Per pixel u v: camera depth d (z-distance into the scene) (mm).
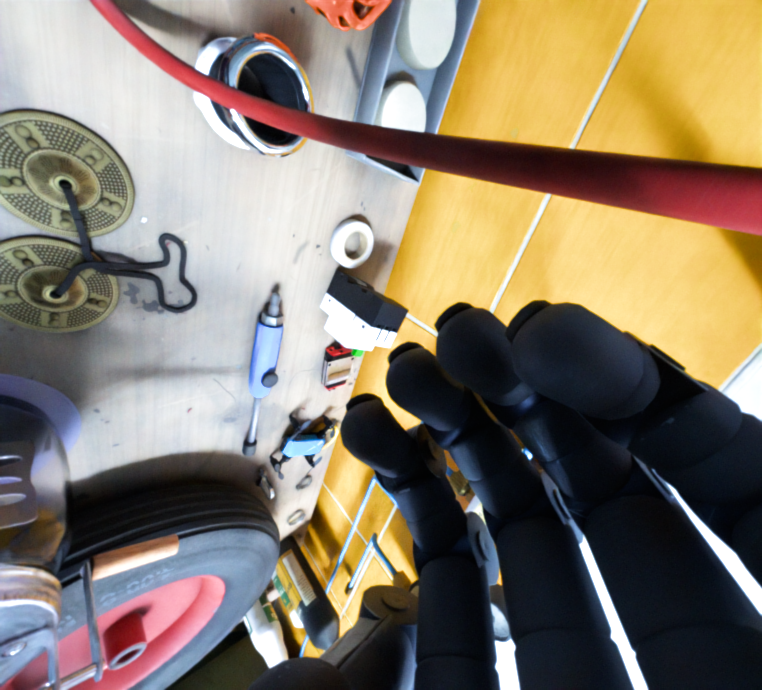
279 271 330
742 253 230
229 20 213
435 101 327
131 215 231
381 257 413
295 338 390
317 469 581
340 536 636
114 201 219
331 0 204
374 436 68
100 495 329
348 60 271
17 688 326
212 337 320
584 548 325
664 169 61
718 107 232
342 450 602
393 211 386
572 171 72
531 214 328
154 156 223
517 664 53
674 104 247
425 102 334
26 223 201
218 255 284
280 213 300
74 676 164
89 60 184
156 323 279
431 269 421
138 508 323
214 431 383
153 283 262
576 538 64
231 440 408
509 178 83
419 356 66
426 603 66
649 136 259
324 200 322
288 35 236
